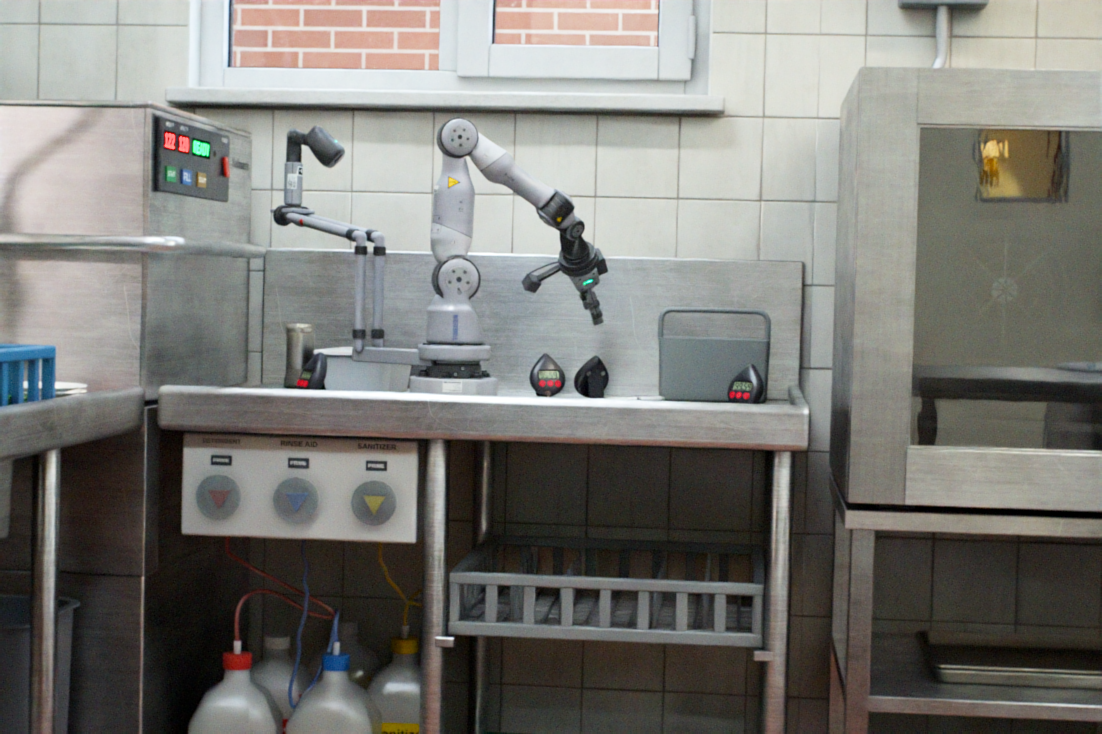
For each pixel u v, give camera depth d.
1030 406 3.126
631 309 3.733
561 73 3.804
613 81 3.817
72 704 3.156
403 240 3.792
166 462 3.242
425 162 3.782
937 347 3.571
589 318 3.741
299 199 3.533
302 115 3.802
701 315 3.721
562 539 3.630
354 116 3.793
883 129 3.005
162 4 3.820
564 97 3.702
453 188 3.250
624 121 3.743
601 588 3.141
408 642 3.473
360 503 3.249
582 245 3.363
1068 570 3.694
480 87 3.842
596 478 3.774
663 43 3.783
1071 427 3.048
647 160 3.741
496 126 3.767
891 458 3.023
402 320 3.776
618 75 3.793
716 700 3.767
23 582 3.157
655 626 3.202
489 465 3.706
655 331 3.730
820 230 3.715
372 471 3.149
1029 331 3.554
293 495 3.148
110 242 3.058
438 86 3.850
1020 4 3.664
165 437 3.232
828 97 3.704
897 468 3.022
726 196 3.730
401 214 3.791
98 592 3.145
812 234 3.717
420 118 3.780
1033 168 3.543
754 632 3.121
